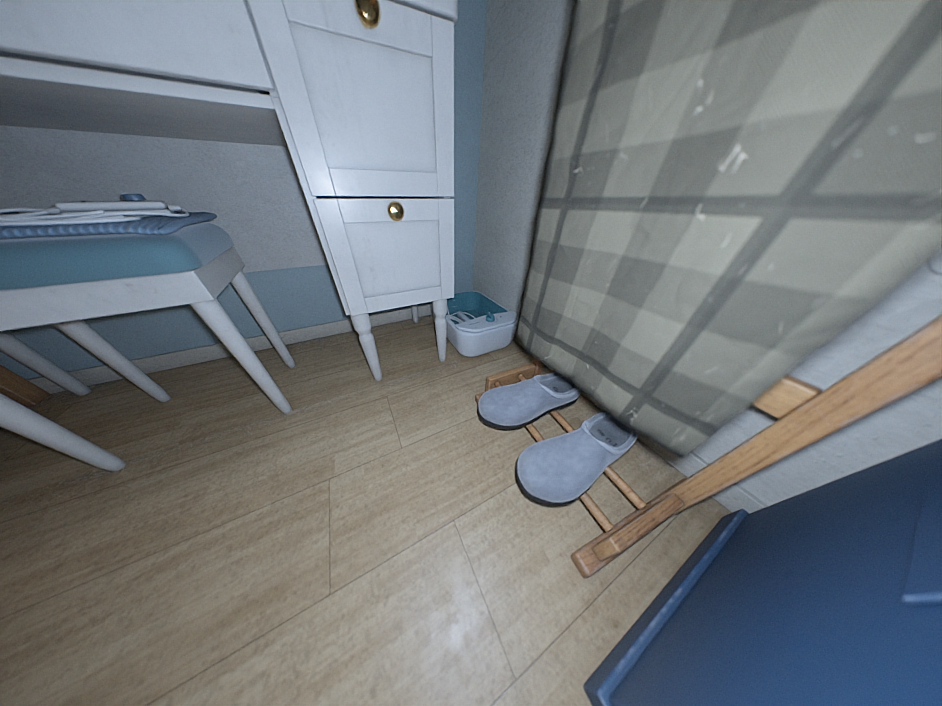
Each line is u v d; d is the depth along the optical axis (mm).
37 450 516
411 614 318
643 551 376
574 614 319
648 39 171
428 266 549
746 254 154
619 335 251
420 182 438
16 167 443
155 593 333
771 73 132
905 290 244
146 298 356
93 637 300
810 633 159
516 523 407
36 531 393
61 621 311
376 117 367
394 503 432
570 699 265
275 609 321
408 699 265
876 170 113
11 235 270
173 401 640
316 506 427
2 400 354
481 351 797
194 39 260
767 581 226
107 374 692
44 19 221
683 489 349
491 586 342
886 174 111
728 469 293
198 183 554
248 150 560
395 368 767
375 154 391
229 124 398
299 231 691
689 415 214
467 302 1069
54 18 222
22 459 498
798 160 129
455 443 538
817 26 117
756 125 138
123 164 494
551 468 351
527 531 398
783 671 151
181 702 262
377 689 270
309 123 333
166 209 408
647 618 297
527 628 309
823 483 326
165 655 289
